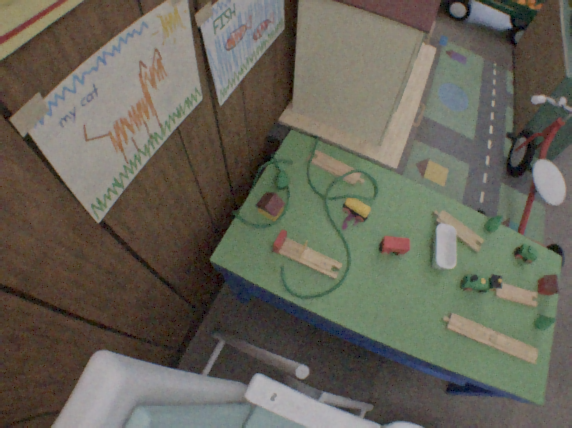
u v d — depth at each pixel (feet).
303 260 2.587
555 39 4.448
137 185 1.689
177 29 1.382
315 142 3.130
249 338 3.777
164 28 1.299
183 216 2.355
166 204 2.062
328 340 3.787
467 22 7.109
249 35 2.026
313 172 2.980
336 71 2.696
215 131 2.264
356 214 2.743
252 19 1.954
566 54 3.997
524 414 3.276
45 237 1.167
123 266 1.850
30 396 1.324
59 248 1.273
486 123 5.415
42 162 1.023
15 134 0.862
